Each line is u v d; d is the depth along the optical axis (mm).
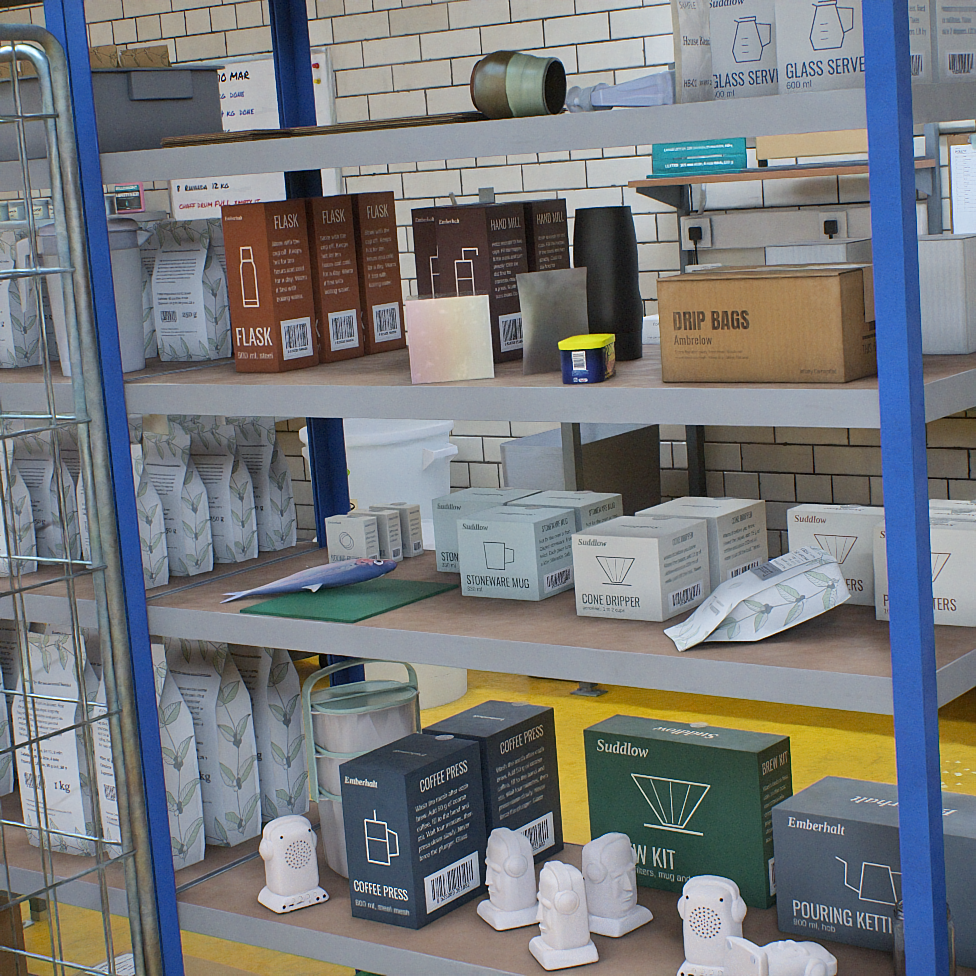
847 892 2620
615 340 2658
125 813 2888
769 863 2771
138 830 2877
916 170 5702
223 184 7404
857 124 2143
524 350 2583
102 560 2834
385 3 6858
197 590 2984
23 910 4540
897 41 2105
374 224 3013
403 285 7017
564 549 2788
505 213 2754
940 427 5948
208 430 3178
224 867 3104
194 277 3103
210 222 3238
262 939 2876
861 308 2290
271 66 7178
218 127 3122
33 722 3207
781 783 2789
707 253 6301
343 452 3227
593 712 5765
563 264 2871
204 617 2835
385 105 6931
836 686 2271
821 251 2535
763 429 6291
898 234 2133
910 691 2214
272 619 2760
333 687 3092
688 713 5683
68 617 3001
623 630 2543
